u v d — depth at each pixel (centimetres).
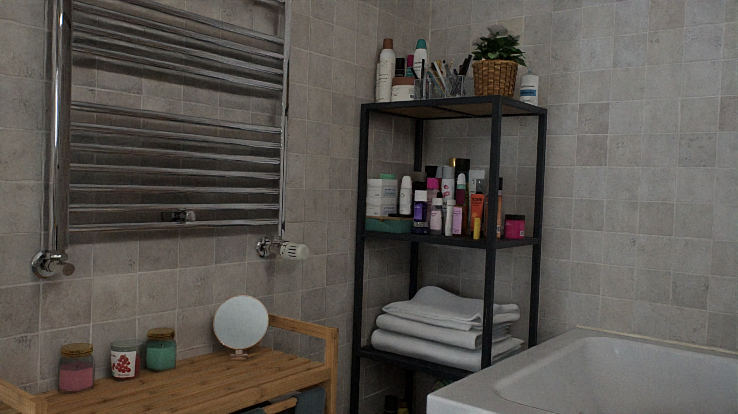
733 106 178.1
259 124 165.9
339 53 200.0
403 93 199.3
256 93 173.2
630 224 195.7
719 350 180.3
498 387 141.7
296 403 145.9
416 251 236.1
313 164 193.0
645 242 193.0
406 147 232.5
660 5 190.0
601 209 201.2
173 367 151.3
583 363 183.4
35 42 126.2
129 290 145.5
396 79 200.6
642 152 193.4
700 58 183.3
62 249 125.1
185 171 147.4
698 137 183.7
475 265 229.5
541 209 205.6
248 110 171.3
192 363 155.6
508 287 221.4
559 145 209.7
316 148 193.7
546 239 212.6
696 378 175.8
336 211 202.7
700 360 175.7
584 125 204.4
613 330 199.1
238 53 167.5
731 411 169.7
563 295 209.1
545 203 212.8
